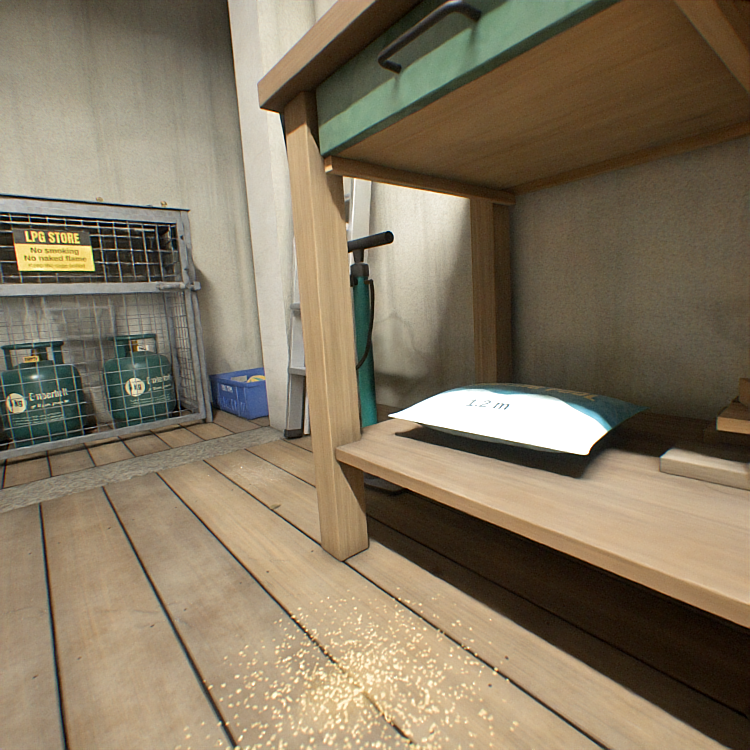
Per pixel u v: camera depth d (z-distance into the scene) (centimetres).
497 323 105.5
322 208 71.7
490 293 104.8
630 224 87.1
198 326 185.8
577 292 97.5
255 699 52.5
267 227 158.6
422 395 141.4
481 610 65.4
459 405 73.6
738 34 37.4
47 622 68.3
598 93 51.7
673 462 56.9
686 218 79.7
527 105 54.0
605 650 56.5
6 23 172.0
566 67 45.4
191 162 221.8
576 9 36.4
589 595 67.1
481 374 110.4
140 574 79.9
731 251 75.4
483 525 90.3
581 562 75.6
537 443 59.6
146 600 72.4
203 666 57.9
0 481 133.1
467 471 62.9
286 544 87.7
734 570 37.1
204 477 127.0
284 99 70.4
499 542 83.6
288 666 57.2
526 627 61.4
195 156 222.7
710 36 37.0
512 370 113.8
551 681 52.4
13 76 175.2
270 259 160.4
